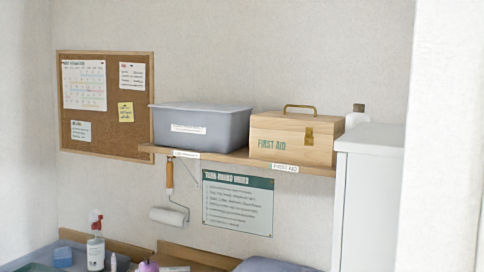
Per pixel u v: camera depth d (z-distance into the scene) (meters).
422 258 0.571
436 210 0.556
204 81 1.528
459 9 0.518
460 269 0.553
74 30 1.764
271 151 1.218
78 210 1.881
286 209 1.451
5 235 1.701
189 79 1.554
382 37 1.253
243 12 1.432
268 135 1.217
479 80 0.518
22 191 1.757
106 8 1.679
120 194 1.764
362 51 1.282
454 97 0.531
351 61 1.299
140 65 1.627
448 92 0.534
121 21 1.655
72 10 1.756
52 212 1.910
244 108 1.347
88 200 1.847
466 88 0.525
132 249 1.747
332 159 1.141
